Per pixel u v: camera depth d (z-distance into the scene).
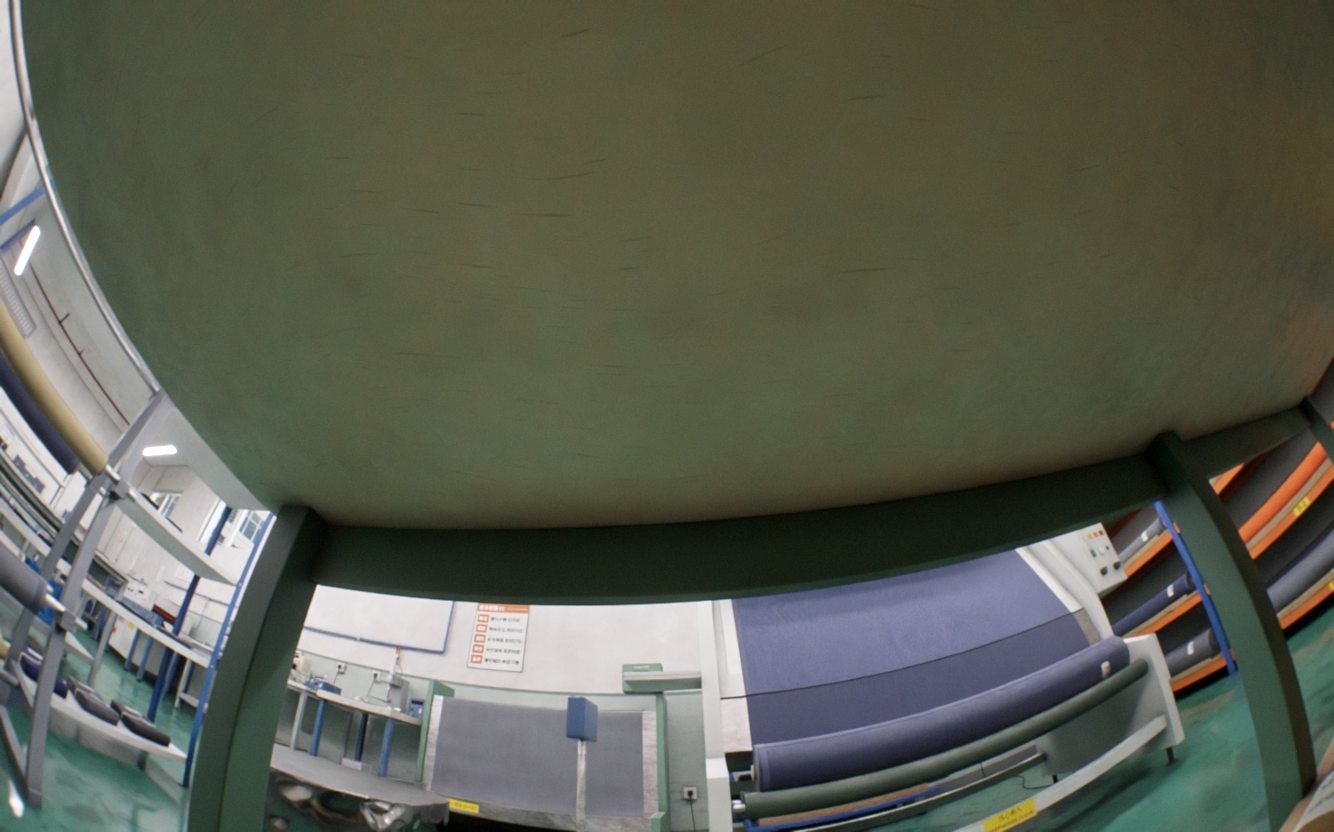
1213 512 0.263
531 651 3.215
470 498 0.382
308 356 0.258
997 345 0.271
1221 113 0.095
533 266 0.228
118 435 4.268
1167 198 0.163
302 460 0.342
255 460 0.343
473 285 0.233
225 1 0.079
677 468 0.356
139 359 0.907
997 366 0.285
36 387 0.272
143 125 0.103
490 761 2.245
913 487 0.395
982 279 0.233
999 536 0.358
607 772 2.220
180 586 3.351
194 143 0.131
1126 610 2.165
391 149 0.171
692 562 0.382
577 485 0.369
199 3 0.071
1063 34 0.114
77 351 2.672
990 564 1.688
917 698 1.191
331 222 0.193
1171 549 1.761
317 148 0.161
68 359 2.918
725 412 0.313
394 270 0.221
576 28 0.142
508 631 3.336
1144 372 0.288
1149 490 0.350
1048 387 0.302
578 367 0.280
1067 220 0.195
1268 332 0.225
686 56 0.154
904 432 0.335
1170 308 0.231
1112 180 0.168
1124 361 0.279
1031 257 0.218
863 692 1.257
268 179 0.164
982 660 1.240
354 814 0.787
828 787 0.883
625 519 0.409
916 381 0.296
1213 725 0.512
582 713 1.261
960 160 0.181
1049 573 1.527
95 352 3.033
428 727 2.385
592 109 0.171
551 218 0.209
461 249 0.217
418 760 2.183
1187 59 0.083
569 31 0.143
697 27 0.144
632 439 0.330
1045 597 1.403
